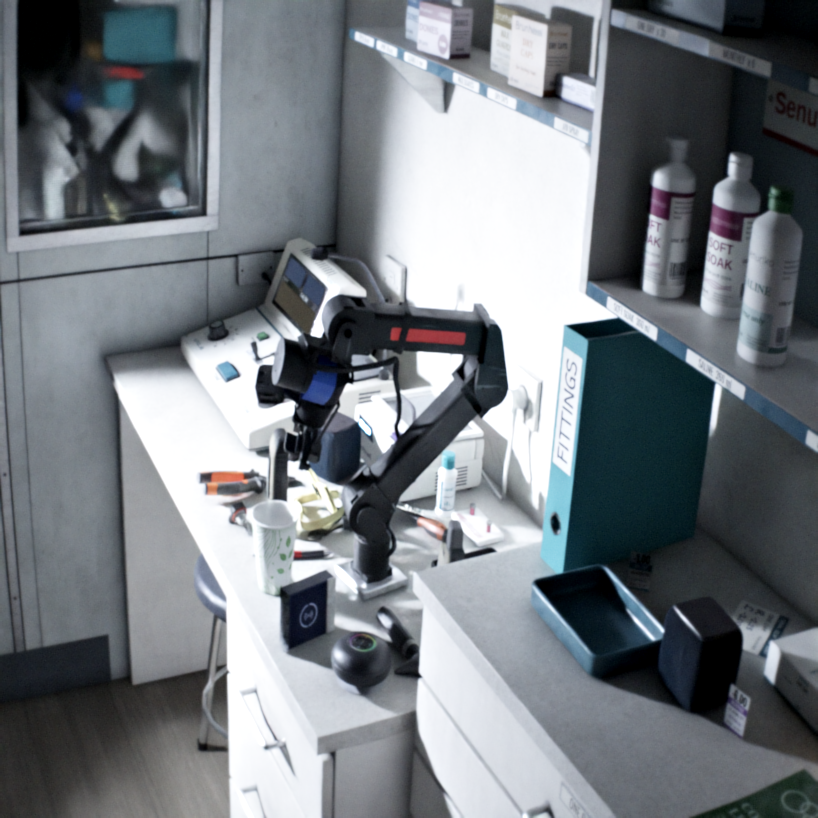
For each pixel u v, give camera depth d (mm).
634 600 1489
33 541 2719
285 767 1770
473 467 2215
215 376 2479
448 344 1817
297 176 2758
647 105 1489
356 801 1665
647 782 1230
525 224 2090
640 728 1311
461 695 1511
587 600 1529
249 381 2440
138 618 2879
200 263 2710
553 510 1583
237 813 2062
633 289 1513
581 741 1287
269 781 1855
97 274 2598
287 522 1905
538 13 1861
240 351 2557
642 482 1603
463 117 2251
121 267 2619
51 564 2758
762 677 1403
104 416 2711
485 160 2193
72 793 2559
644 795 1211
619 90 1461
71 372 2639
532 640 1451
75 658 2864
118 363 2623
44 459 2670
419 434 1859
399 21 2454
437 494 2215
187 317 2736
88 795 2561
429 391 2351
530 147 2049
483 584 1555
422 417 1883
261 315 2689
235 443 2332
